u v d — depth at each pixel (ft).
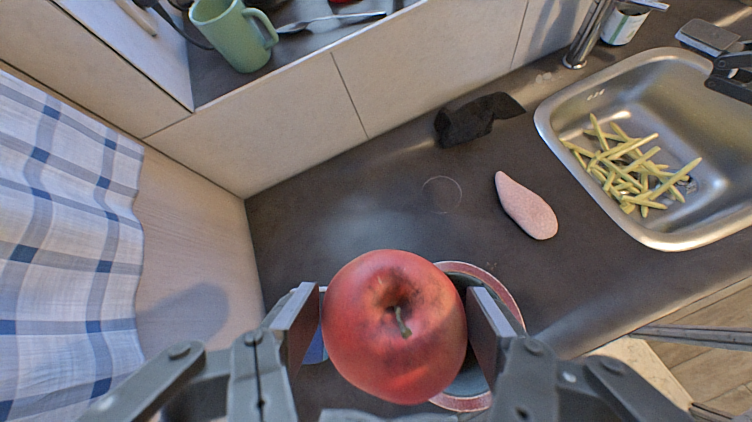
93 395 0.742
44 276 0.775
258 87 1.574
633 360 3.403
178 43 1.731
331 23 1.621
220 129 1.704
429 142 2.215
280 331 0.301
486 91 2.298
